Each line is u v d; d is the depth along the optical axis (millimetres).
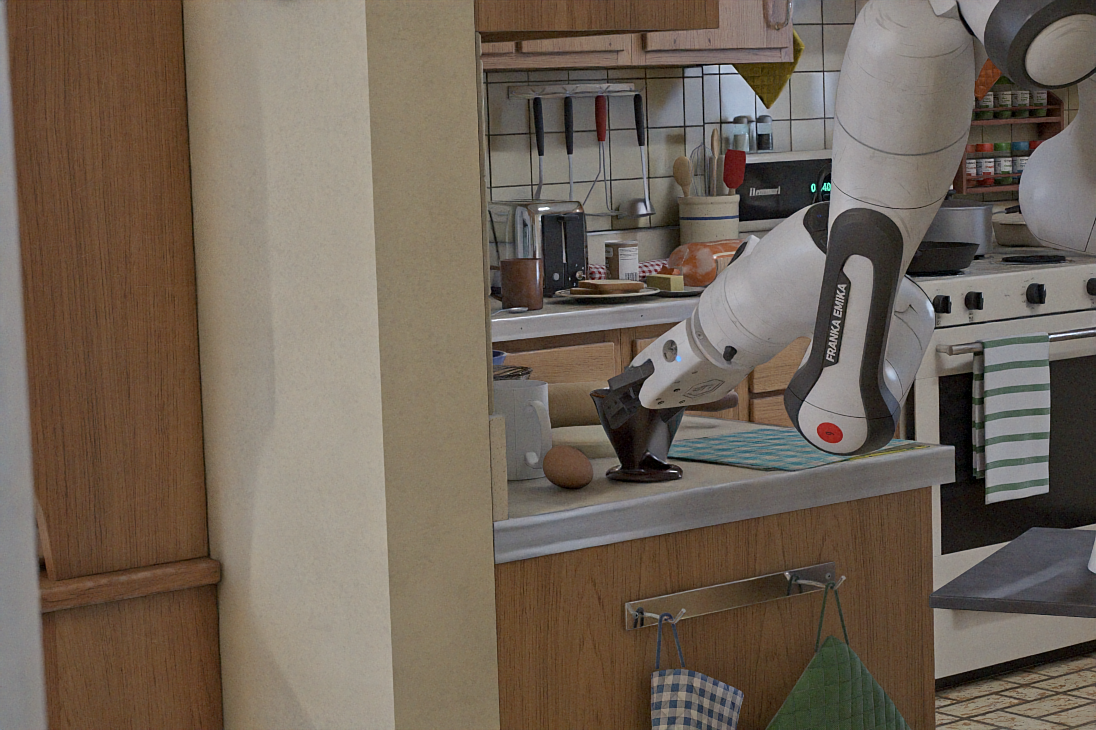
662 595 2435
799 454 2641
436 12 2220
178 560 2455
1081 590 2092
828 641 2542
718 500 2476
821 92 5780
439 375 2249
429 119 2223
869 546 2620
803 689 2521
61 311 2356
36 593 251
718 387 2301
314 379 2294
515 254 4901
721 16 5150
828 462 2593
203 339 2448
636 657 2424
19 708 246
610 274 4988
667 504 2434
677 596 2445
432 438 2248
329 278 2258
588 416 2876
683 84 5513
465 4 2240
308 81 2255
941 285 5163
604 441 2692
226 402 2425
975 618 5298
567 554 2361
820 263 2090
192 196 2439
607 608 2397
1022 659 5520
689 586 2462
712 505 2472
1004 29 1832
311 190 2268
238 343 2396
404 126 2206
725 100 5593
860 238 1981
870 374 2054
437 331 2244
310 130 2260
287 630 2375
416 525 2244
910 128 1930
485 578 2297
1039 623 5432
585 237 4945
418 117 2215
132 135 2391
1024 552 2270
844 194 1989
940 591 2107
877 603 2634
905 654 2666
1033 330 5349
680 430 2894
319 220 2262
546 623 2350
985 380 5164
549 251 4882
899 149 1946
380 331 2205
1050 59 1832
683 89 5515
